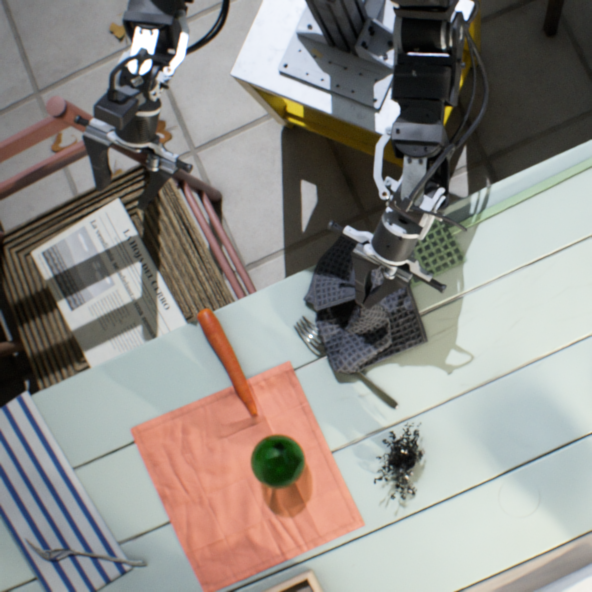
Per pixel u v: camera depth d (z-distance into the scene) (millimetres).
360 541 1439
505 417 1451
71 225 1798
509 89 2246
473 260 1472
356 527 1439
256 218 2230
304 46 1769
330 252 1479
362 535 1459
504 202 1474
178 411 1459
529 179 1482
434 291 1469
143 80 1222
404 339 1455
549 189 1480
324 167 2238
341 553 1438
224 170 2241
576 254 1471
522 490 1442
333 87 1761
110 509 1448
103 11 2280
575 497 1439
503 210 1478
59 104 1381
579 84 2245
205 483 1447
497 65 2252
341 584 1433
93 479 1452
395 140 1229
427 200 1233
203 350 1467
